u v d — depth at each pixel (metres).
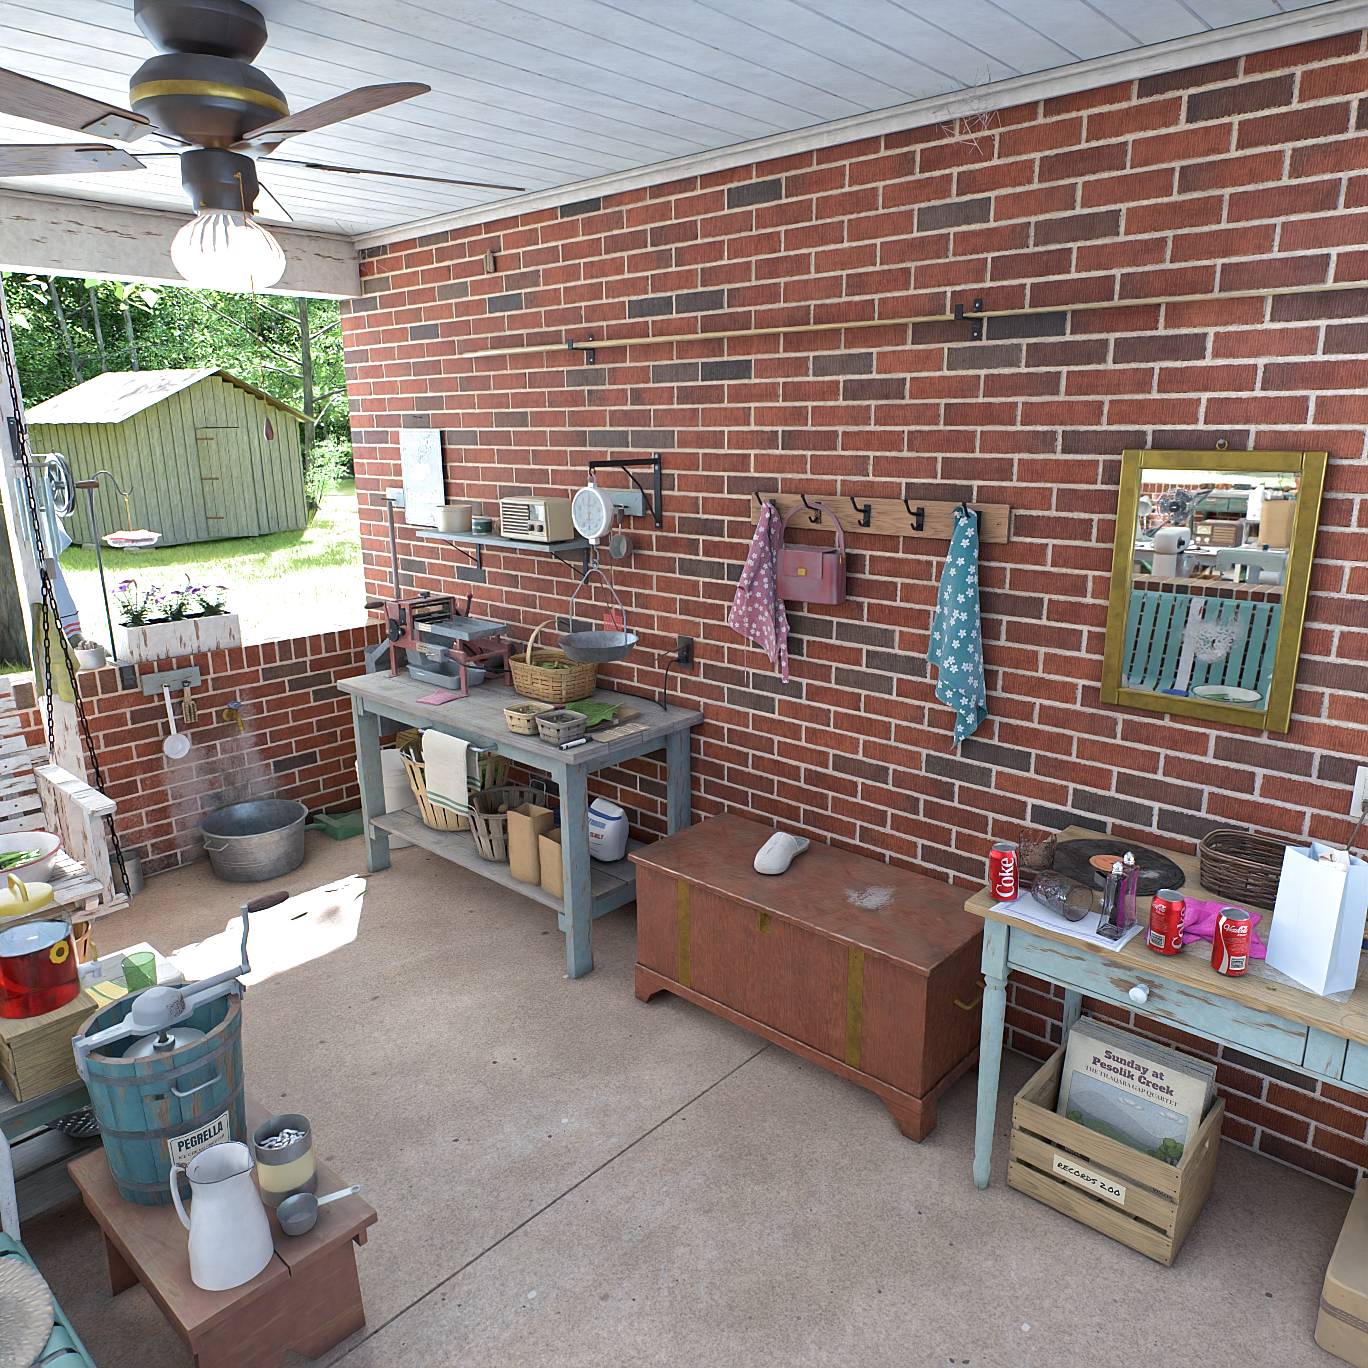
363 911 3.813
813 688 3.164
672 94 2.478
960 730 2.797
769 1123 2.644
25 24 2.010
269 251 2.031
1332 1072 1.836
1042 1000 2.837
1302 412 2.148
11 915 2.027
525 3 1.931
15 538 3.419
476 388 3.991
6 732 3.325
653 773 3.737
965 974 2.622
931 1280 2.157
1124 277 2.329
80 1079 2.129
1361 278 2.035
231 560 16.268
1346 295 2.056
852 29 2.082
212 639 4.175
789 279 2.935
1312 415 2.139
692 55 2.214
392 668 4.042
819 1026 2.724
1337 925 1.836
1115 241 2.330
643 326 3.343
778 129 2.784
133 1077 1.884
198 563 15.555
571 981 3.323
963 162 2.527
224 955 3.506
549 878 3.414
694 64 2.270
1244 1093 2.513
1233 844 2.364
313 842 4.446
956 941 2.555
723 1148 2.554
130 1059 1.886
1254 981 1.918
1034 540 2.597
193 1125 1.962
